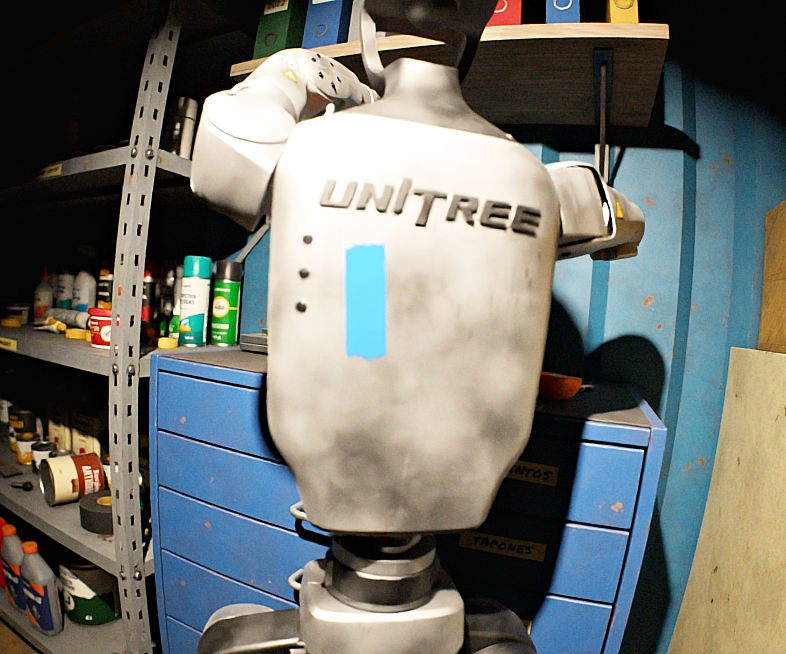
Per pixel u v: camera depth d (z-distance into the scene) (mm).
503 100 843
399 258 309
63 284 1373
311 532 629
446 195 311
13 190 1058
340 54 722
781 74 757
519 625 436
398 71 349
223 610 419
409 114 317
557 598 518
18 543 1036
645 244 876
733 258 846
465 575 557
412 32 405
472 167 318
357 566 357
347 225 302
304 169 300
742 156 818
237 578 680
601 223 395
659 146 857
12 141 1612
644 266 879
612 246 492
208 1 788
